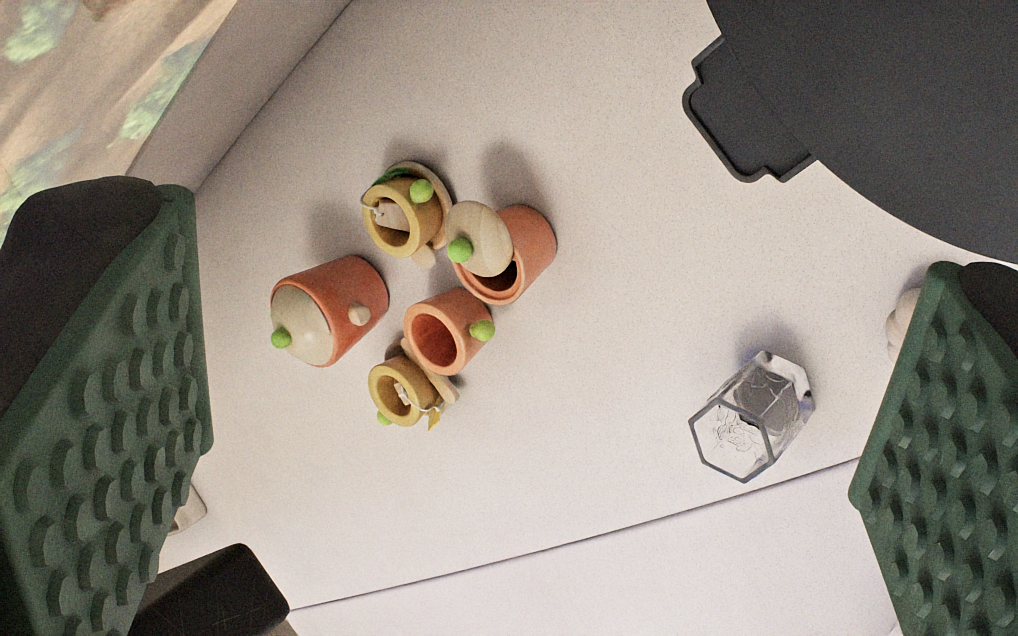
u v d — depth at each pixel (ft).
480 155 2.127
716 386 2.000
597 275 2.071
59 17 1.390
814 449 1.910
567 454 2.368
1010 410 0.193
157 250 0.217
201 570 0.972
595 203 1.992
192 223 0.234
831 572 2.012
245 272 2.903
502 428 2.475
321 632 3.703
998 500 0.196
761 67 1.165
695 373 2.020
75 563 0.181
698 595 2.299
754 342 1.895
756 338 1.888
